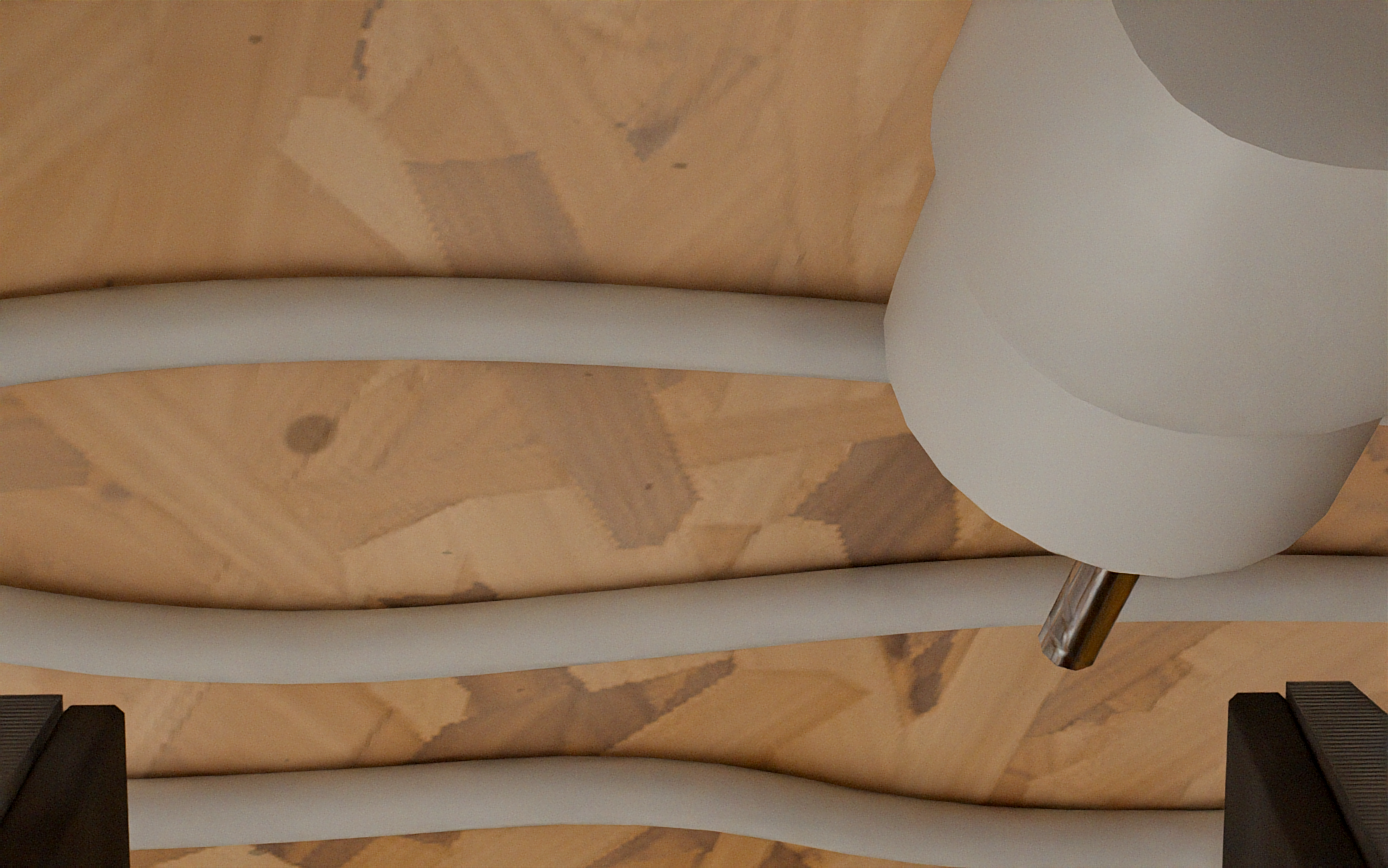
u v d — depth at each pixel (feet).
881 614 0.918
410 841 0.990
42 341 0.758
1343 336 0.684
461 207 0.778
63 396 0.800
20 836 0.322
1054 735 1.024
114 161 0.741
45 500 0.829
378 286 0.781
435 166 0.766
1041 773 1.041
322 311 0.774
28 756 0.341
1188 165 0.651
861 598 0.916
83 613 0.851
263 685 0.911
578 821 0.964
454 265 0.794
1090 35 0.664
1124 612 0.941
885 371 0.830
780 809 0.991
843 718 0.990
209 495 0.841
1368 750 0.351
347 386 0.820
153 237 0.763
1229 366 0.685
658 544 0.900
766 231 0.809
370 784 0.943
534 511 0.877
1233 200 0.652
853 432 0.880
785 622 0.911
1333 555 0.979
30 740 0.344
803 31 0.757
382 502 0.859
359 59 0.733
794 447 0.880
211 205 0.759
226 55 0.724
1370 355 0.692
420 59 0.738
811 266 0.823
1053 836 1.045
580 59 0.749
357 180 0.763
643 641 0.902
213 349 0.768
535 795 0.955
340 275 0.788
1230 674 1.019
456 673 0.893
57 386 0.796
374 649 0.881
